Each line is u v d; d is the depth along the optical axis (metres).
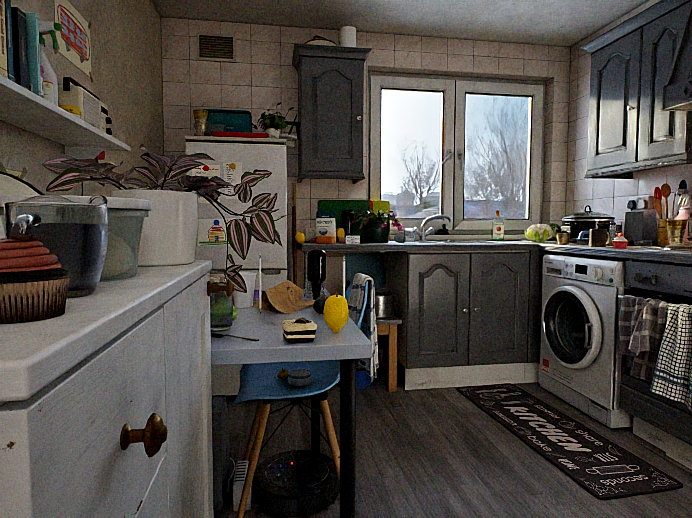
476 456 1.969
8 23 0.943
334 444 1.537
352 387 1.075
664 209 2.613
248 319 1.307
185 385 0.704
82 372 0.307
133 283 0.542
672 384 1.778
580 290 2.385
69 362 0.279
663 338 1.815
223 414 1.649
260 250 2.505
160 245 0.762
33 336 0.282
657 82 2.280
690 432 1.801
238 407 2.494
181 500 0.667
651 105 2.320
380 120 3.305
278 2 2.742
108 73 1.983
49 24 1.191
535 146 3.505
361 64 2.852
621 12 2.861
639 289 2.072
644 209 2.625
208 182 0.852
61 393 0.276
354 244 2.662
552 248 2.670
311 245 2.572
